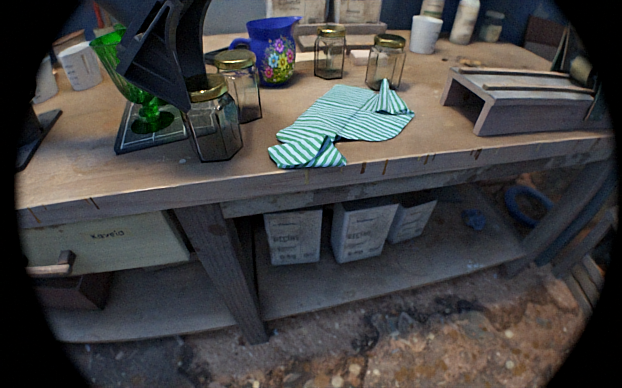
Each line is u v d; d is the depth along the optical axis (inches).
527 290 43.50
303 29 29.78
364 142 16.30
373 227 33.28
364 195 18.84
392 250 39.52
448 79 19.18
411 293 43.28
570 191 31.47
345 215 30.42
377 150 15.73
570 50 18.75
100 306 30.46
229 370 34.12
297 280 35.64
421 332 38.84
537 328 38.39
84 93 21.34
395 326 39.53
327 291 34.65
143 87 10.61
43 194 12.25
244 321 29.60
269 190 14.85
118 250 16.28
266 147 15.62
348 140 16.41
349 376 34.43
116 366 32.91
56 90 21.71
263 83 21.67
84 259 16.15
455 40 35.11
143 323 30.29
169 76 10.81
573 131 19.04
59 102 20.30
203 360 34.86
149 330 29.76
